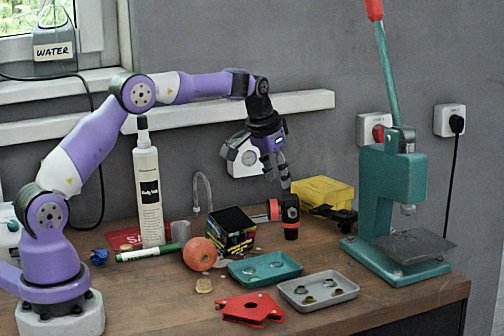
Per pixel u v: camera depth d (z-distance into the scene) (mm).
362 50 1518
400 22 1538
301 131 1511
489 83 1698
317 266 1164
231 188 1480
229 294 1073
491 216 1830
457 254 1812
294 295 1050
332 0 1455
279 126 1150
